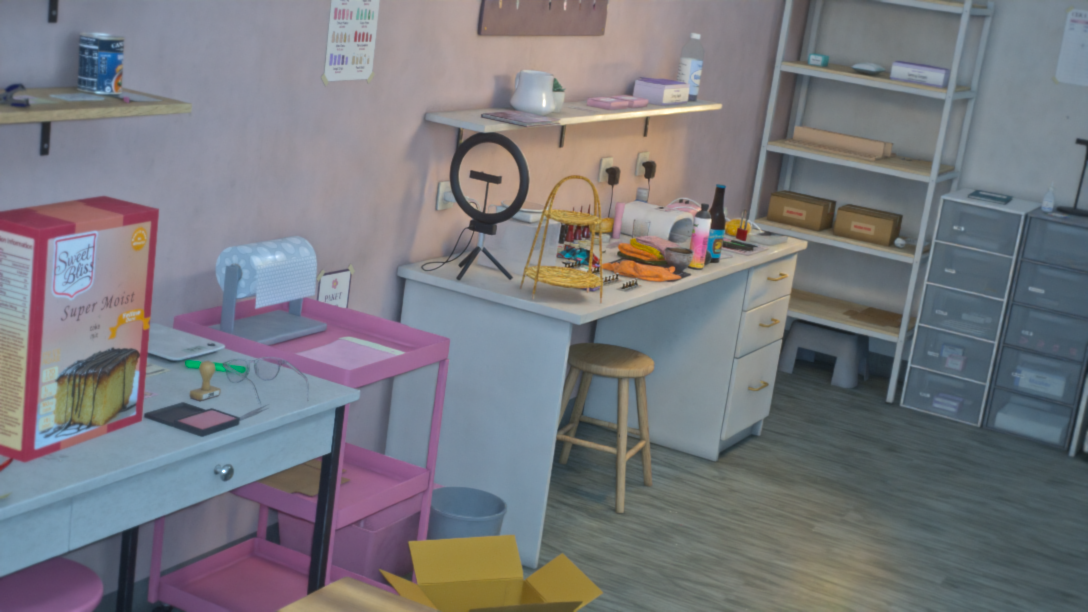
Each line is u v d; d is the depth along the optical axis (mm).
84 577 3062
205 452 3023
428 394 4613
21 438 2746
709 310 5598
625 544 4802
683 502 5224
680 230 5632
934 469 5939
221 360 3475
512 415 4487
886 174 7007
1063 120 6621
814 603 4569
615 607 4353
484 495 4309
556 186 4408
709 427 5663
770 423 6217
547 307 4360
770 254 5547
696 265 5091
